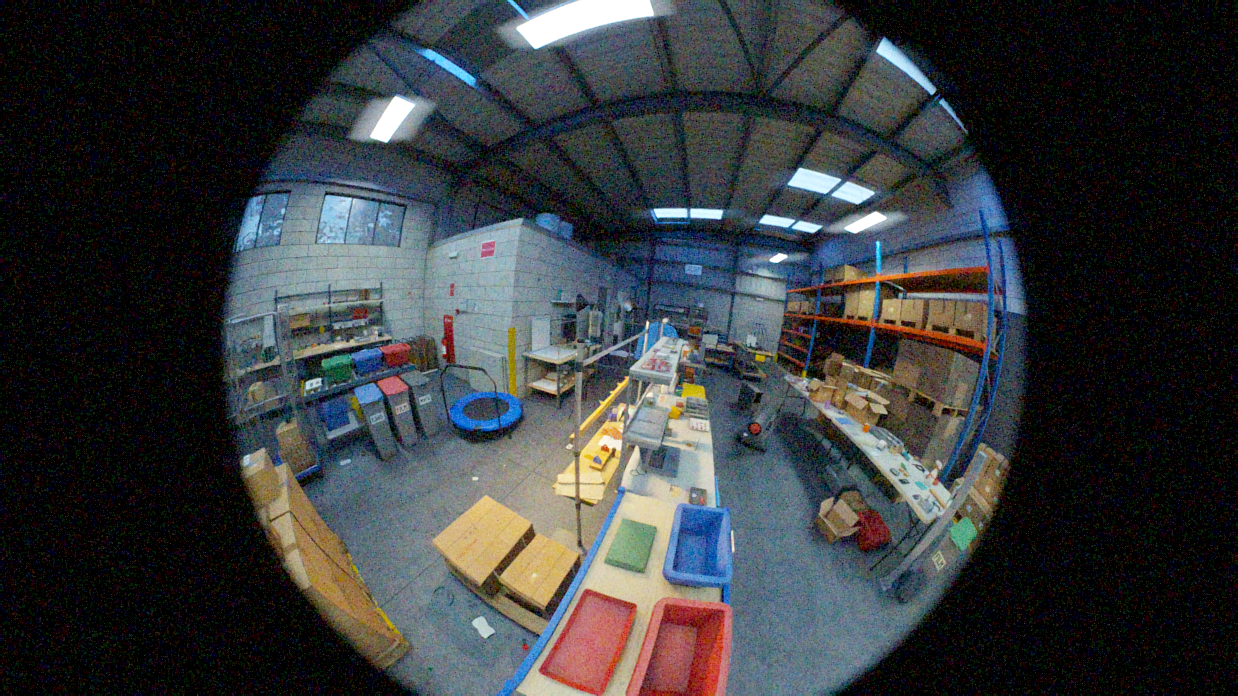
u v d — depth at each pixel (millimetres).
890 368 2679
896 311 2111
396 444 1559
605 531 641
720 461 2339
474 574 574
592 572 475
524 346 3323
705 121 2557
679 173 4618
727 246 8562
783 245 7501
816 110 1260
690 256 9145
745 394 3799
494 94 1636
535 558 790
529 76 1490
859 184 2444
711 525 615
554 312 3984
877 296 2607
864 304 3116
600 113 2302
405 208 2687
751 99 1602
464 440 2080
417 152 2218
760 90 1320
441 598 475
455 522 829
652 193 5936
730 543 472
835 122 1213
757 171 3743
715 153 3490
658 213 7725
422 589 457
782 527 1275
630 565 503
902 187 1445
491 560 692
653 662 183
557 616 300
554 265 3684
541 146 3422
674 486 1088
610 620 307
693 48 1046
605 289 6490
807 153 2323
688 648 216
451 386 3284
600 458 1408
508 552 782
